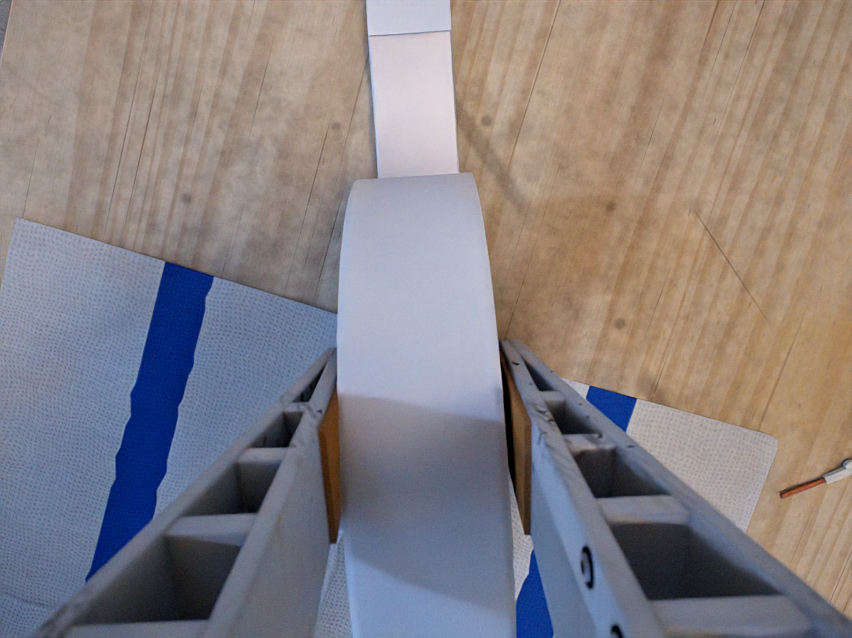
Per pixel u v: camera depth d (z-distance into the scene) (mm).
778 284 214
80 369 221
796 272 213
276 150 210
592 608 55
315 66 206
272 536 59
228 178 211
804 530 226
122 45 206
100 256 215
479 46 204
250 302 216
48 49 206
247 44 205
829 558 228
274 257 215
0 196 214
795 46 203
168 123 209
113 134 210
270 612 56
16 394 222
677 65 204
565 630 67
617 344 218
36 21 205
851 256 212
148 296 216
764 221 211
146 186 212
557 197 211
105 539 230
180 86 207
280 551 60
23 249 215
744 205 210
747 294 214
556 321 217
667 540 61
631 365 219
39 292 217
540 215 212
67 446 225
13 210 214
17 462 226
